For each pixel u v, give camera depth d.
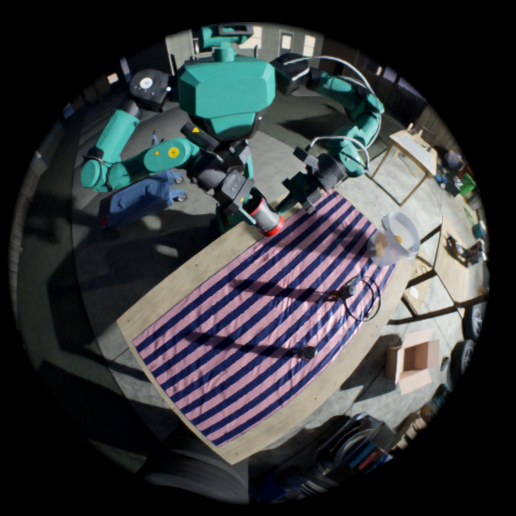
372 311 0.605
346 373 0.517
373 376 1.127
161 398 1.080
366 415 0.883
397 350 1.062
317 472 0.707
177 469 0.367
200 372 0.529
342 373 0.518
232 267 0.677
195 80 0.249
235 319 0.605
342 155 0.346
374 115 0.315
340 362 0.536
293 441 0.936
